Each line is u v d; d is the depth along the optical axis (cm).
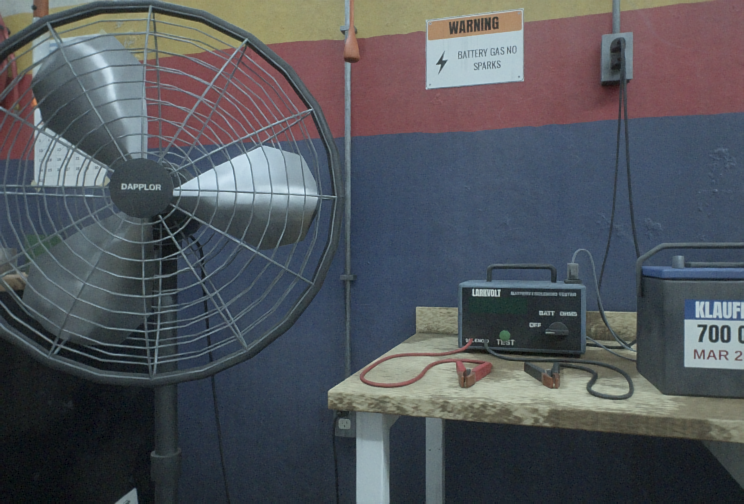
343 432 150.4
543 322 111.1
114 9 94.6
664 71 132.5
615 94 135.5
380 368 100.2
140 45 173.9
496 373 96.0
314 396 157.9
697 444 130.7
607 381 89.9
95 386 142.7
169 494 107.9
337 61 155.6
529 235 141.3
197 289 168.5
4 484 118.2
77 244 92.2
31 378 124.6
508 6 142.5
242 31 98.9
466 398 79.3
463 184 145.9
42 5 141.6
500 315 113.4
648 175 133.5
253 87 163.0
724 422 69.1
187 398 169.6
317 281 101.9
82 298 94.1
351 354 154.7
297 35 159.0
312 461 158.1
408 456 150.3
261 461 162.6
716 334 79.1
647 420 71.6
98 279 94.7
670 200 132.2
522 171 141.7
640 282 91.8
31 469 124.6
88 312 94.8
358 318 154.1
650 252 91.4
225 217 97.6
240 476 164.6
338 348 155.8
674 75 131.9
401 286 150.7
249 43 99.5
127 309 97.8
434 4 147.9
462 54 145.6
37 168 185.4
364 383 88.5
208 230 167.3
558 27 139.2
